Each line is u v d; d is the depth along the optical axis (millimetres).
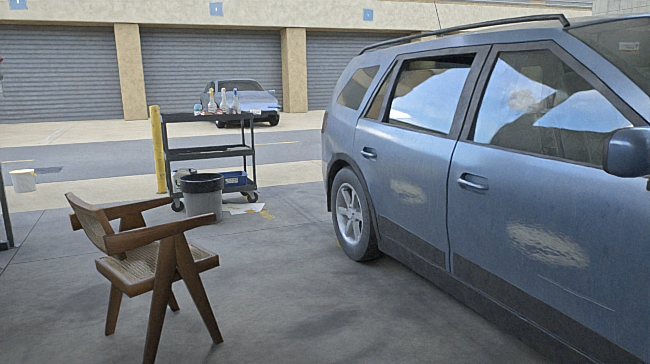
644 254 1365
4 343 2406
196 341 2390
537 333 1848
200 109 5007
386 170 2752
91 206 1959
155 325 2111
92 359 2251
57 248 3797
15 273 3305
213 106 5050
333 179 3675
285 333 2450
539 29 1936
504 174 1885
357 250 3274
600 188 1503
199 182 4186
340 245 3568
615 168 1205
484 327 2472
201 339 2408
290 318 2604
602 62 1609
